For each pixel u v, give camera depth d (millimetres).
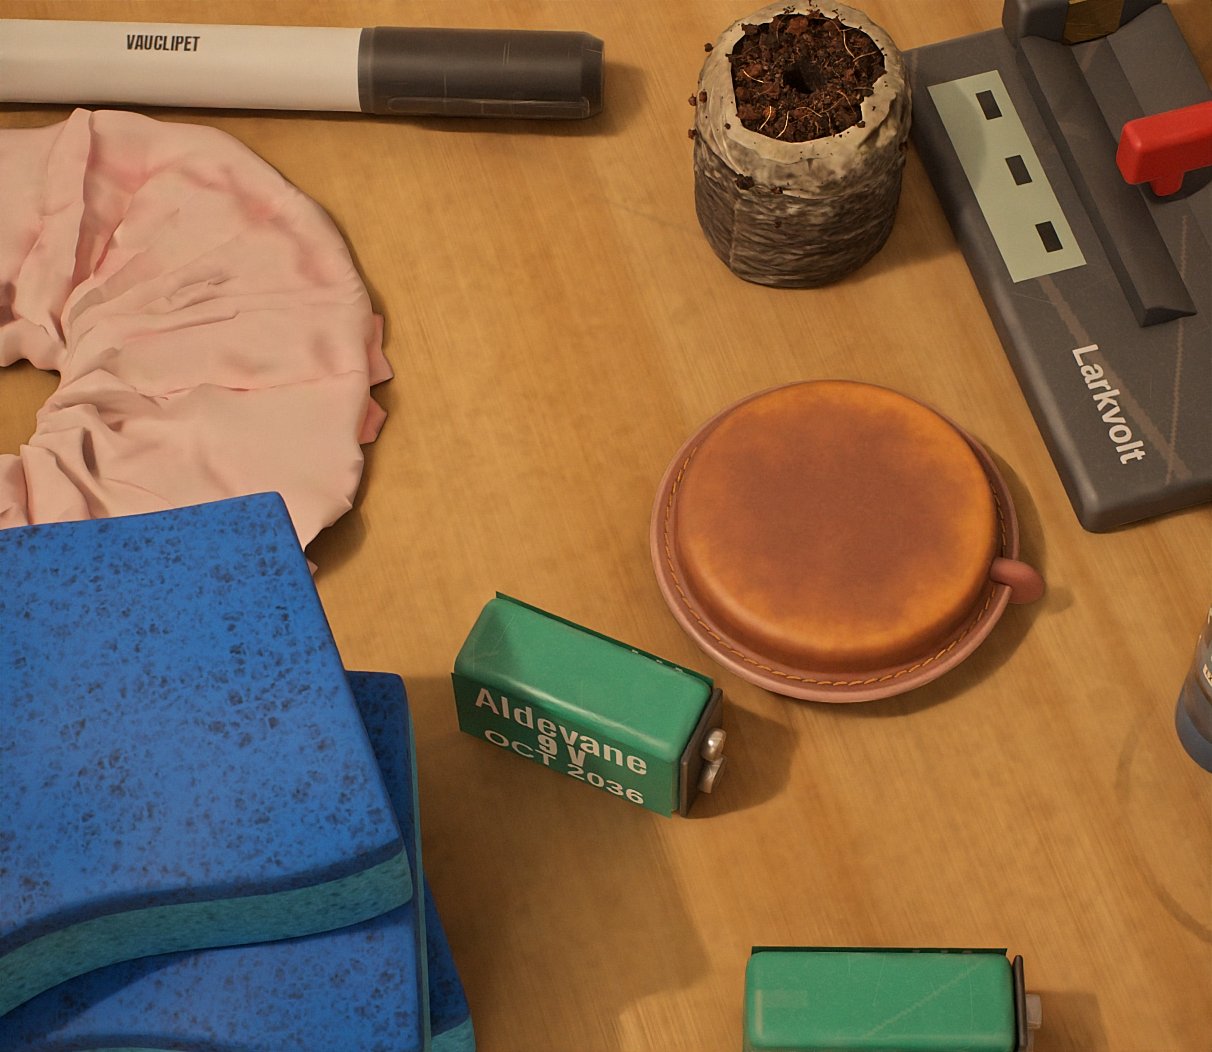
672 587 495
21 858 396
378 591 508
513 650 473
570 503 517
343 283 535
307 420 517
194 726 406
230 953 417
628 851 482
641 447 522
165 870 395
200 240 539
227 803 400
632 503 516
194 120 563
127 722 407
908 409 503
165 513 425
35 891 394
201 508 425
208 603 416
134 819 399
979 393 527
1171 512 514
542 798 487
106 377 517
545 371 531
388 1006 413
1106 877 478
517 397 528
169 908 400
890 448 499
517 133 560
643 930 475
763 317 537
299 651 412
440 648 502
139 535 423
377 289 541
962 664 499
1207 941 472
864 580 486
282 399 516
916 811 485
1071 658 499
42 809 400
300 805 400
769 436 500
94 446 514
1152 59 548
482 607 506
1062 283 526
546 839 483
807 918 475
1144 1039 464
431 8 576
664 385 529
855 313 537
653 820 485
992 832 483
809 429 501
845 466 497
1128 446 508
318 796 401
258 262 534
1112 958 471
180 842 397
